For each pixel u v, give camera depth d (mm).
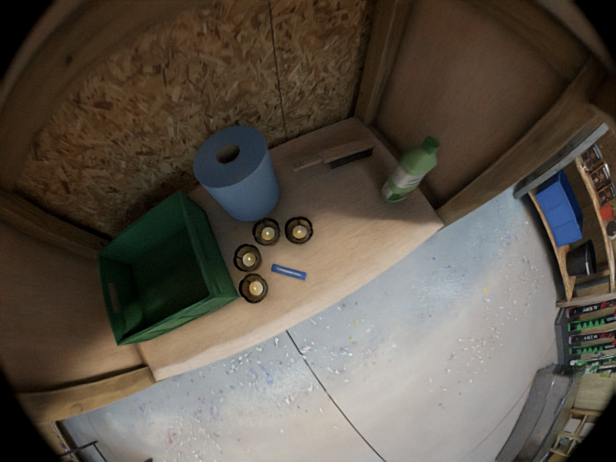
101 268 370
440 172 589
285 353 618
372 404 544
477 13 152
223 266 529
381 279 709
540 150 197
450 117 437
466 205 474
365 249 574
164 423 441
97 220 451
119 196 467
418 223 603
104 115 248
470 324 634
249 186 433
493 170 340
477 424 427
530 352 529
